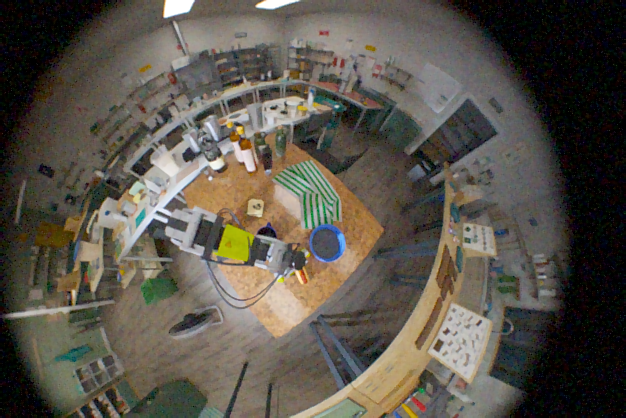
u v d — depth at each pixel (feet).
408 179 5.222
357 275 3.854
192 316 2.573
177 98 4.144
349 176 4.920
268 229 1.612
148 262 3.114
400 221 4.409
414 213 4.564
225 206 1.833
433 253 1.542
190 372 2.590
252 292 1.528
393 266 3.892
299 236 1.718
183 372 2.529
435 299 1.025
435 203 4.904
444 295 0.974
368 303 3.571
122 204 1.539
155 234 3.338
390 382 0.696
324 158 3.300
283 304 1.492
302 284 1.559
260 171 2.003
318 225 1.755
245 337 3.307
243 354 3.106
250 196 1.873
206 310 3.504
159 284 2.829
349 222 1.777
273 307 1.481
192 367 2.698
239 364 2.963
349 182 4.826
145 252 3.255
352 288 3.743
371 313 3.458
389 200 4.679
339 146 5.507
